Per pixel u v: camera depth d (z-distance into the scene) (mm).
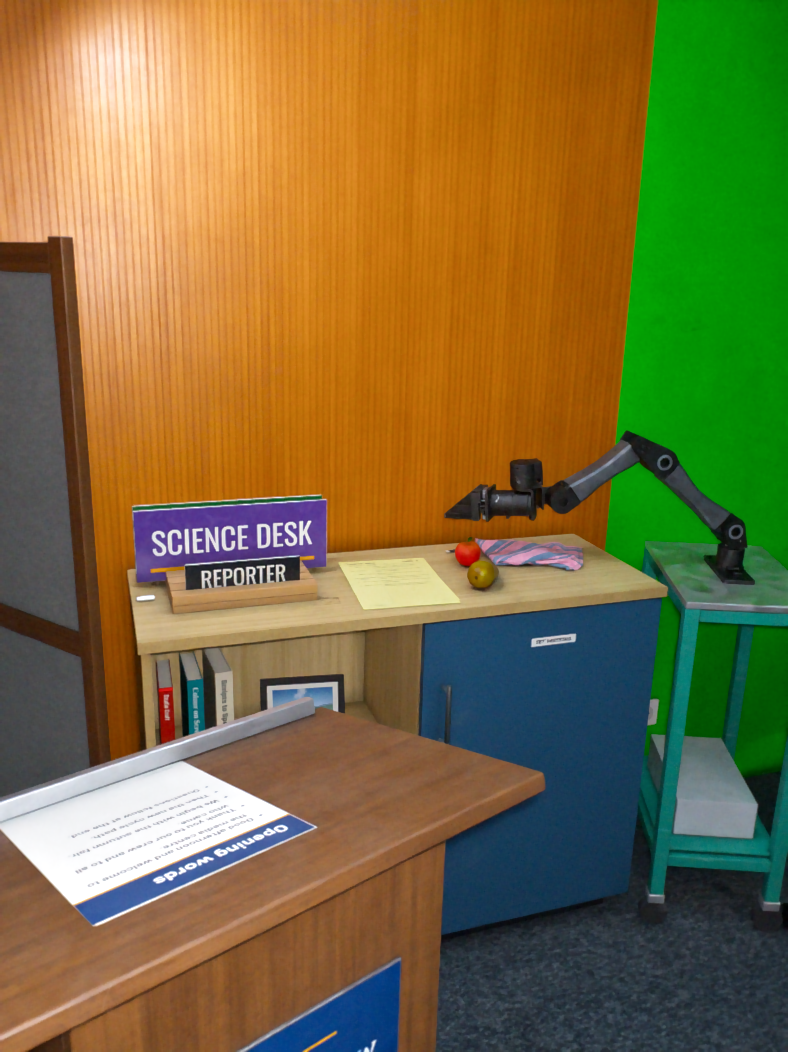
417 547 2239
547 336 2236
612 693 2046
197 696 1916
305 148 1927
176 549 1909
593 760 2083
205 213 1898
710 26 2150
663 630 2618
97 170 1809
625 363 2330
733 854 2188
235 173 1895
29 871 810
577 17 2040
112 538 2023
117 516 2013
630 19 2081
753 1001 2008
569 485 2109
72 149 1785
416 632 1882
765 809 2726
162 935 669
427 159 2018
